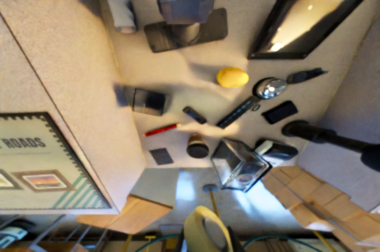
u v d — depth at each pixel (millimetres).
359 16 225
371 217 692
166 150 386
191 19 149
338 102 287
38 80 126
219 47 251
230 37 243
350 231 739
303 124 309
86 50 187
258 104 296
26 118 144
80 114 172
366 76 240
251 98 283
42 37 130
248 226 2454
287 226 2435
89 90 190
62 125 152
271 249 2433
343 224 775
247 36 242
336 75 275
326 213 865
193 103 311
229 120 311
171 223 2428
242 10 223
